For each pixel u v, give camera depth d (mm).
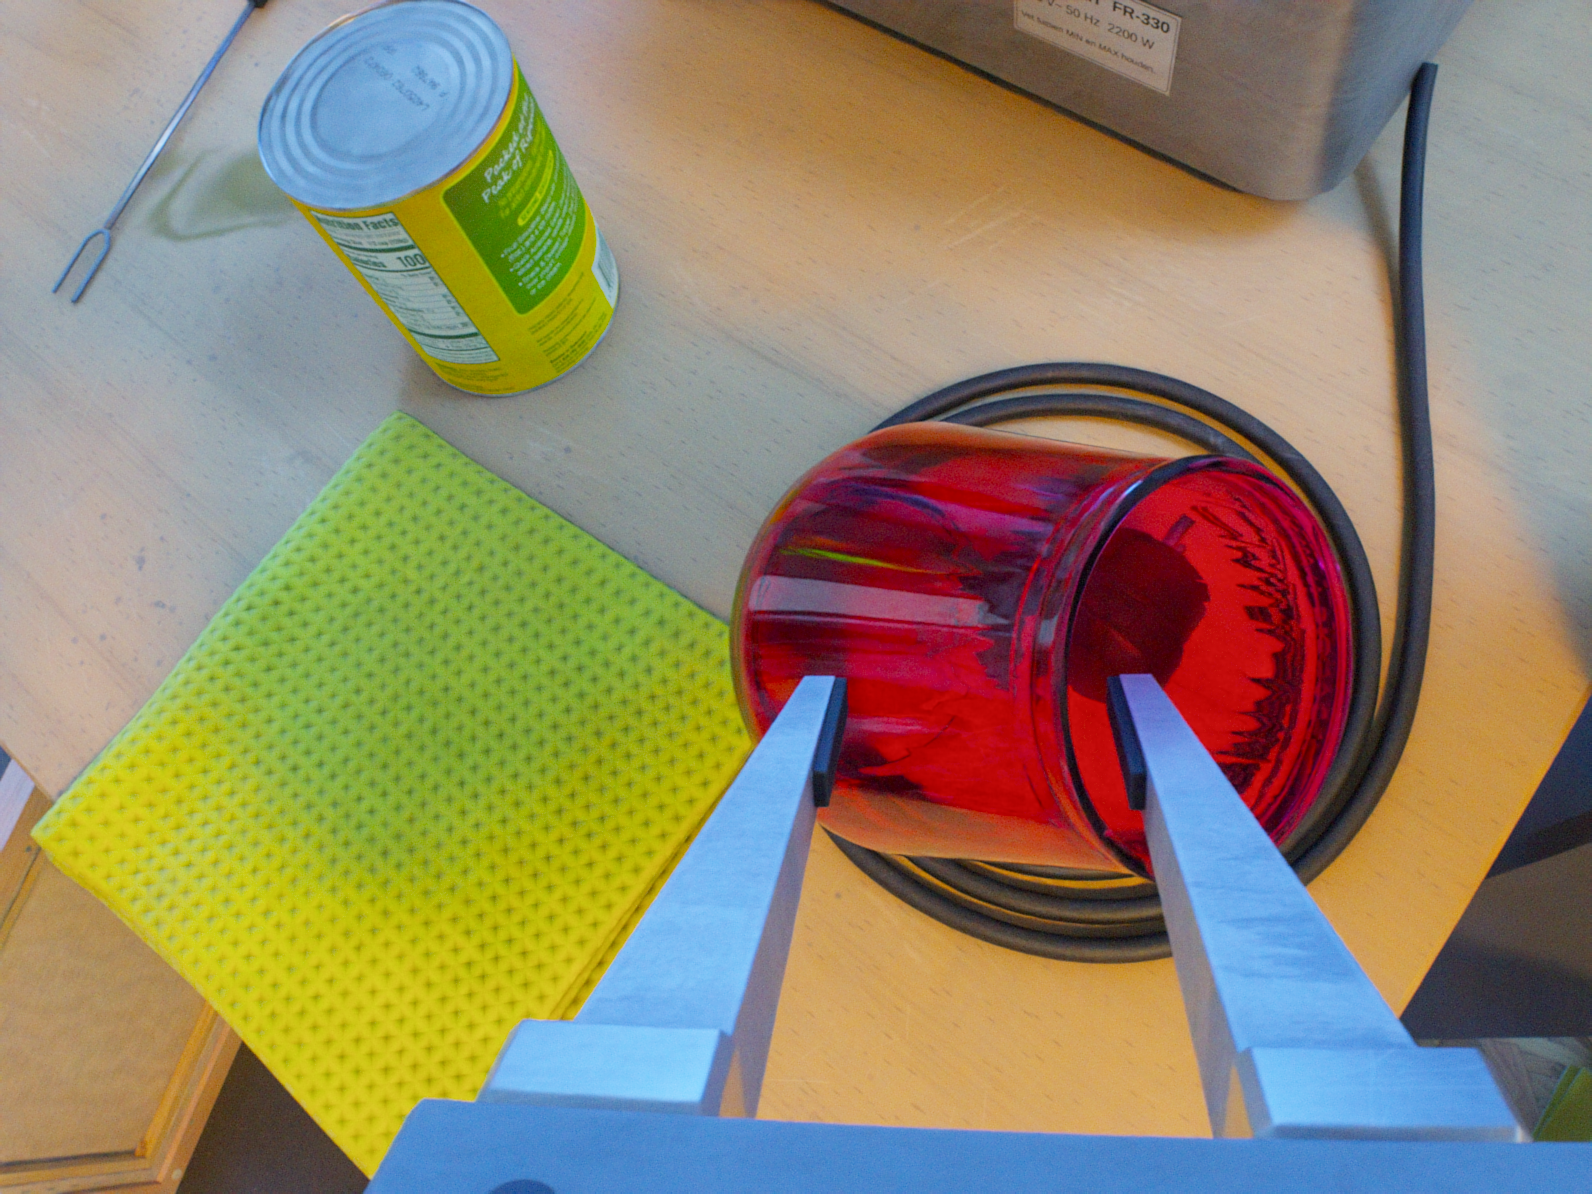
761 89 435
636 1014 116
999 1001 311
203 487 411
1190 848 139
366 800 353
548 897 333
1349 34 298
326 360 422
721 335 399
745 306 401
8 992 965
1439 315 360
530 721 354
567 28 462
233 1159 1209
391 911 340
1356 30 297
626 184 429
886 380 382
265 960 339
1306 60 309
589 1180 86
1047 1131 298
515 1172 87
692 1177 85
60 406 436
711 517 375
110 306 450
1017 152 406
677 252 414
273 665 372
